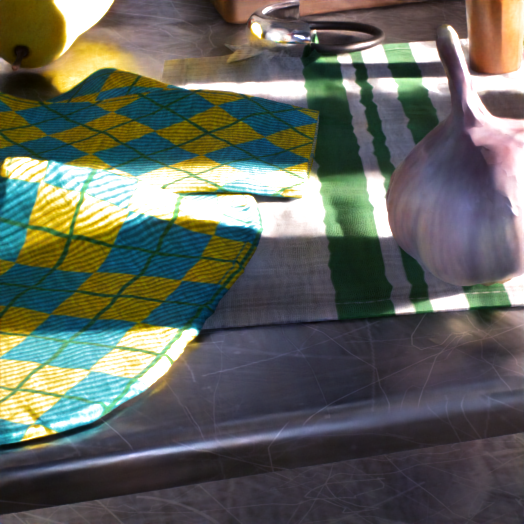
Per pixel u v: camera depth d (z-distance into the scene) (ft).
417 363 1.233
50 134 1.730
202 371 1.245
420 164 1.308
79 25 2.073
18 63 1.983
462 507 1.040
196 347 1.285
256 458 1.169
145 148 1.677
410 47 2.041
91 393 1.202
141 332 1.290
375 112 1.803
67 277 1.407
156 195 1.470
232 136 1.697
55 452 1.147
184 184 1.573
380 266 1.402
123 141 1.691
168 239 1.440
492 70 1.901
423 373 1.217
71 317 1.331
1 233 1.453
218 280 1.374
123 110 1.768
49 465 1.141
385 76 1.930
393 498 1.055
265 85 1.929
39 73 2.061
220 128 1.712
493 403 1.192
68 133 1.729
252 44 2.043
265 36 2.011
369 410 1.178
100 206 1.452
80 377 1.226
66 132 1.733
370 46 2.020
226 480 1.091
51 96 1.962
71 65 2.086
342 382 1.212
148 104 1.770
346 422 1.174
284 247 1.455
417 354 1.248
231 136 1.697
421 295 1.341
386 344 1.267
